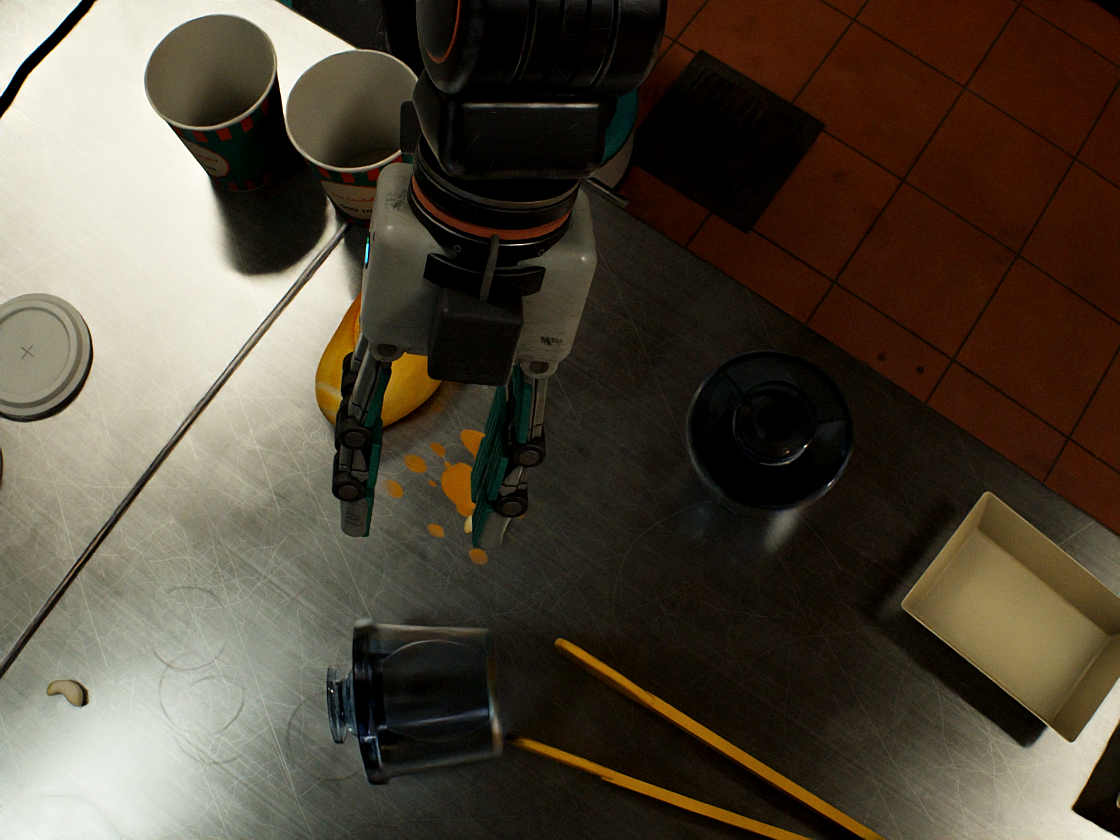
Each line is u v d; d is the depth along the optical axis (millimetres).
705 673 914
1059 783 886
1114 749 891
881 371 1936
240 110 1028
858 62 2078
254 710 911
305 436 965
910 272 1978
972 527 931
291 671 918
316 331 986
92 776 899
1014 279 1973
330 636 925
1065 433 1905
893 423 960
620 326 984
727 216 2002
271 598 933
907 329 1953
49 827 888
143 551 943
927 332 1951
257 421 968
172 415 970
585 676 915
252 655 922
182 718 910
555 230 539
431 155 524
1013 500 943
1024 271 1976
